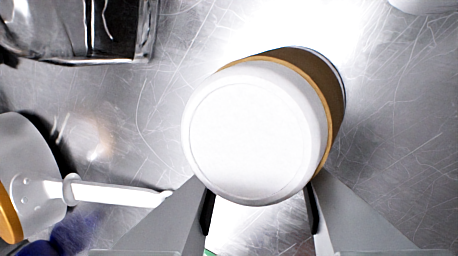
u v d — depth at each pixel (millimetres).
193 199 90
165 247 71
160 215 85
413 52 103
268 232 207
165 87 171
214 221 226
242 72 55
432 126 114
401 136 124
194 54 149
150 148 209
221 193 79
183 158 202
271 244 213
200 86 63
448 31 96
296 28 117
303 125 56
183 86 166
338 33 110
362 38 107
